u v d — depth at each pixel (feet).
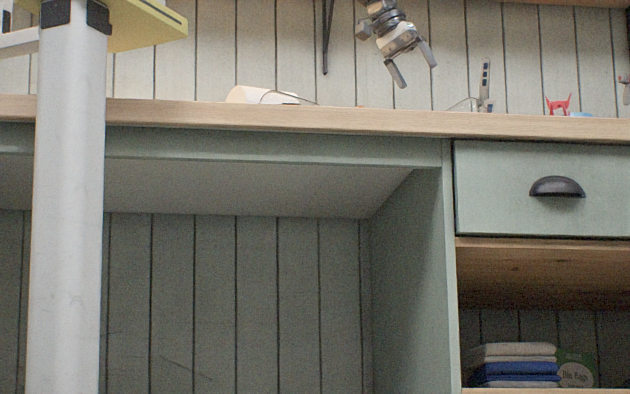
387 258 9.255
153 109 7.568
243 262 9.663
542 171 7.976
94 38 6.875
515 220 7.867
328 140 7.858
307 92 10.082
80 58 6.774
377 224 9.594
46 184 6.640
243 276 9.637
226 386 9.414
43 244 6.564
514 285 9.002
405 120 7.814
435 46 10.360
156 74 9.916
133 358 9.353
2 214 9.455
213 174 8.675
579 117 8.012
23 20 9.846
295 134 7.832
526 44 10.498
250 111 7.664
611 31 10.669
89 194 6.659
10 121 7.556
